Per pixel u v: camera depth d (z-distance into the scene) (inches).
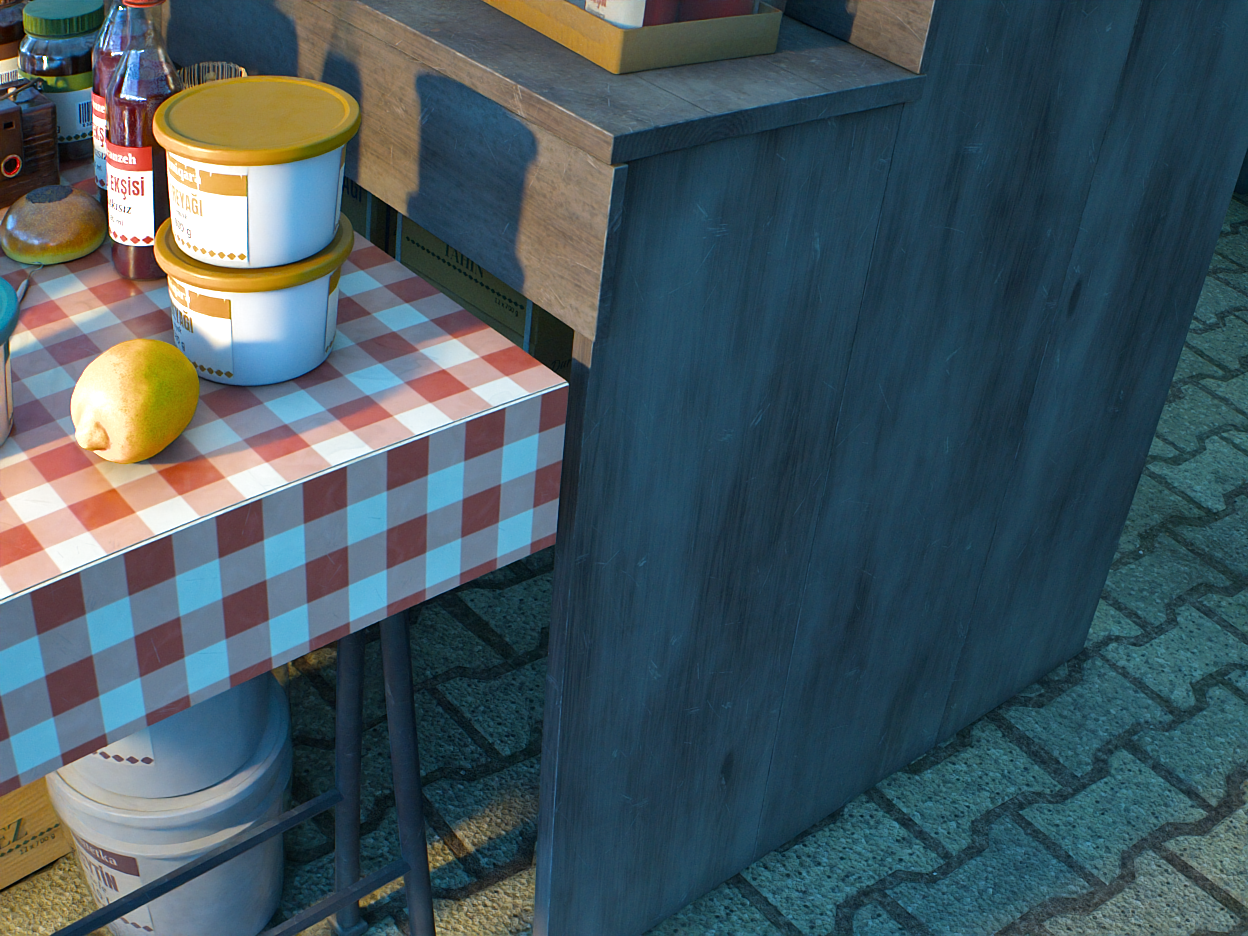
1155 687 86.05
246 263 37.29
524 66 42.04
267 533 36.95
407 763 51.74
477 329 44.07
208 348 38.64
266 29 48.74
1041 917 71.33
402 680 49.81
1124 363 71.50
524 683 75.85
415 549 41.53
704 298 46.75
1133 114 59.92
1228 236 139.89
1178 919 72.84
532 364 43.17
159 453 36.61
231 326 38.19
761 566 57.43
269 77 38.75
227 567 36.45
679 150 42.33
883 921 69.08
